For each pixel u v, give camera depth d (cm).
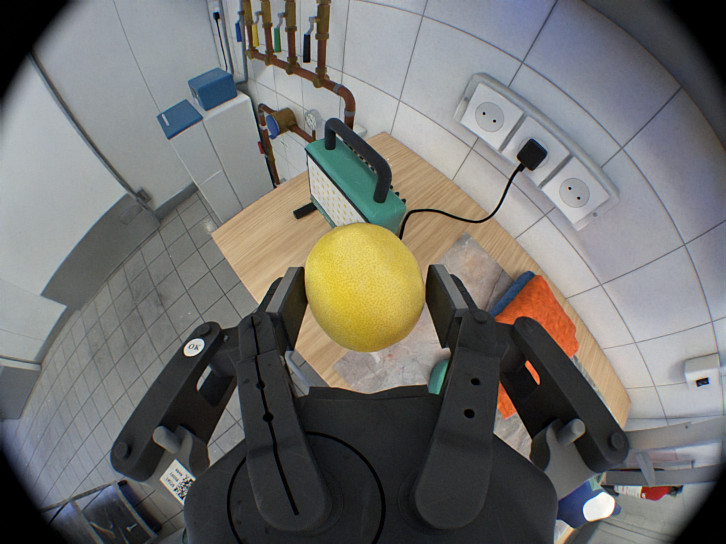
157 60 53.7
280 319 8.1
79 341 83.2
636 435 28.7
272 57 49.6
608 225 26.5
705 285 12.2
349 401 5.1
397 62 35.6
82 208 64.3
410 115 44.1
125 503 44.0
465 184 47.0
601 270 31.7
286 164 111.8
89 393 73.6
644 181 17.3
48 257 53.0
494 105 26.3
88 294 92.2
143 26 33.8
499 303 36.9
